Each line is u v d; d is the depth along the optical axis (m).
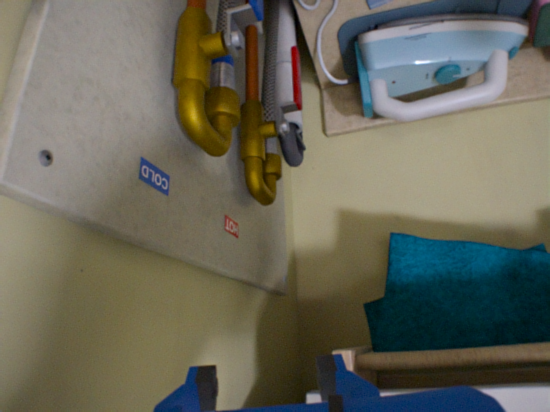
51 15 0.190
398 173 0.670
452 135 0.664
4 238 0.167
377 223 0.652
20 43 0.183
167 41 0.306
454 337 0.441
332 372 0.199
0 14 0.178
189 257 0.295
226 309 0.378
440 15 0.576
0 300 0.161
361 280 0.629
